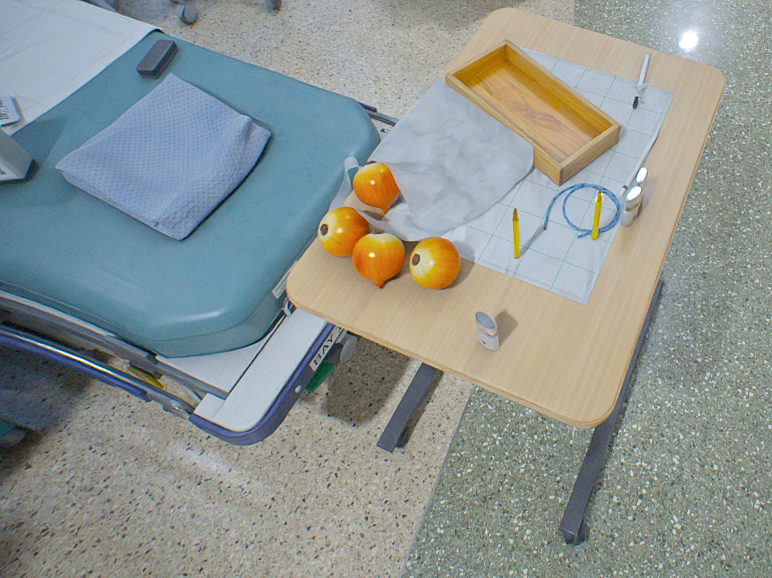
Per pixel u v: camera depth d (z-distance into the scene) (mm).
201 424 1181
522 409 1732
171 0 2718
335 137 1447
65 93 1496
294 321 1304
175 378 1264
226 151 1325
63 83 1516
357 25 2693
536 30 1378
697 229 2117
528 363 918
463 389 1760
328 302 965
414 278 951
